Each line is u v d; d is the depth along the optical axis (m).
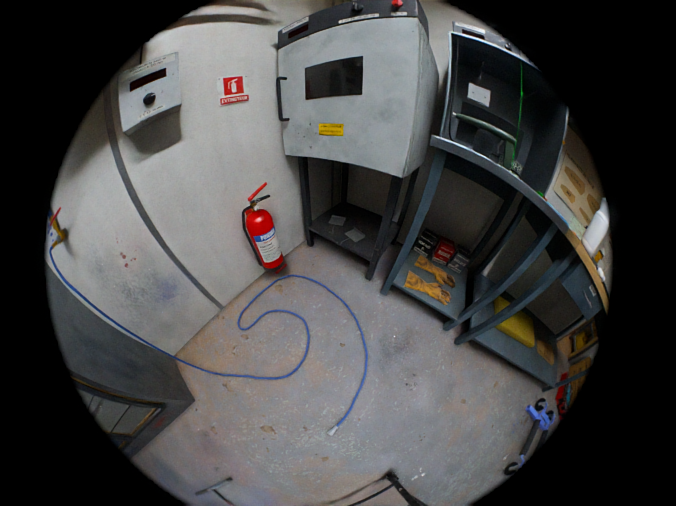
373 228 1.111
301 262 1.157
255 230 0.695
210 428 0.352
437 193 0.845
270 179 0.766
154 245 0.395
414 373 0.628
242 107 0.406
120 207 0.203
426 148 0.642
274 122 0.572
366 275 1.030
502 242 0.611
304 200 0.959
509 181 0.209
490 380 0.458
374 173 1.061
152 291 0.430
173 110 0.185
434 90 0.341
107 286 0.197
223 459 0.225
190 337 0.701
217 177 0.526
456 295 0.763
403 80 0.219
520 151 0.270
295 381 0.631
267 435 0.408
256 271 1.022
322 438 0.423
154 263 0.415
